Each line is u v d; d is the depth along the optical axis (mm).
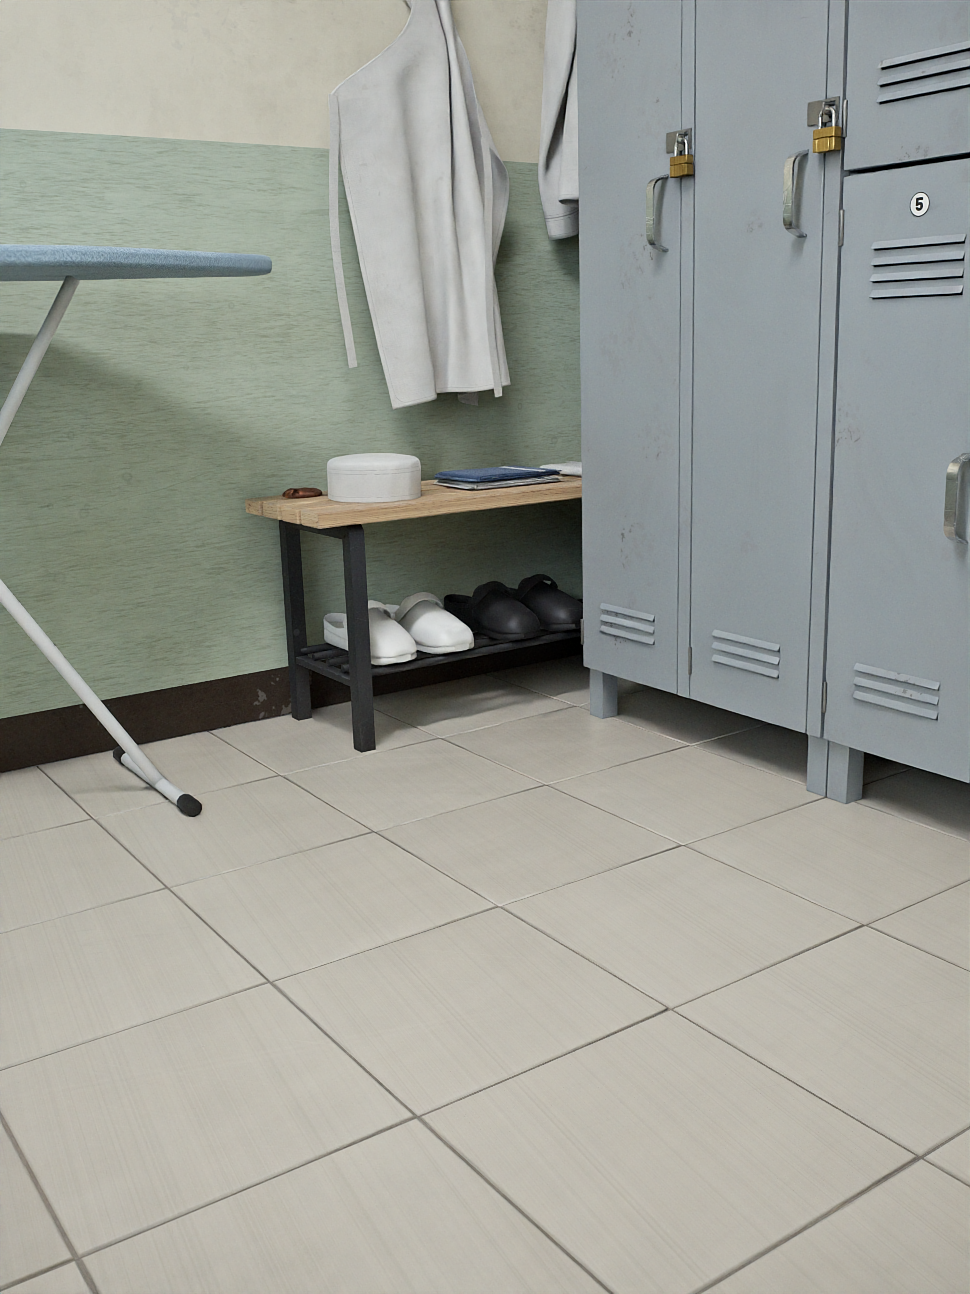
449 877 1753
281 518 2282
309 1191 1100
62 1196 1100
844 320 1802
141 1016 1400
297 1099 1237
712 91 1936
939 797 1992
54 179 2102
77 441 2207
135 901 1696
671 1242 1024
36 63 2051
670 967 1478
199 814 2011
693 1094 1227
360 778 2159
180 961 1525
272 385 2399
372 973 1485
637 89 2070
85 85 2102
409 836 1898
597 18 2121
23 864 1830
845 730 1926
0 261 1682
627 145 2112
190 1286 989
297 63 2307
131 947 1564
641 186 2100
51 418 2174
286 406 2424
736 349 1985
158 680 2377
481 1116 1202
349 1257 1017
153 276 2021
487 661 2818
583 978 1459
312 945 1559
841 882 1694
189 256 1896
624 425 2235
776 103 1838
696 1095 1225
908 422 1741
